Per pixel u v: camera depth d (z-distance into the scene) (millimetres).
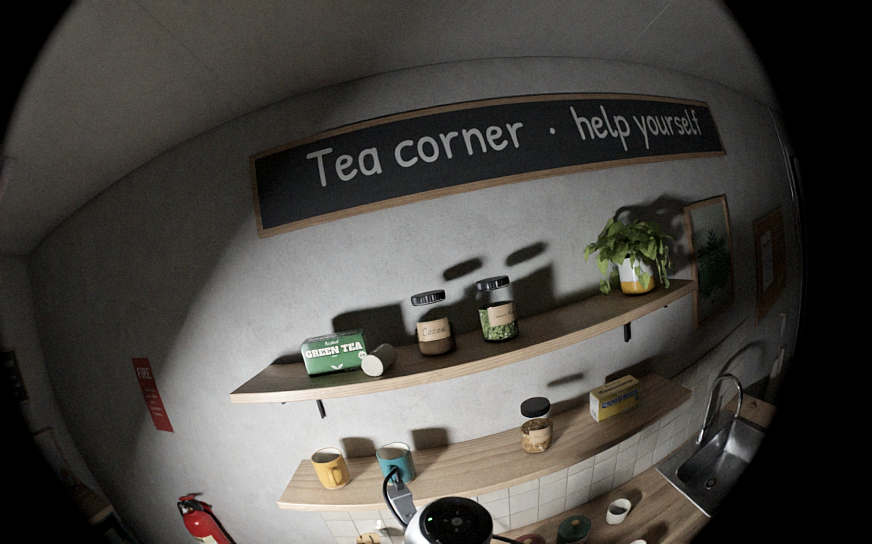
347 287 772
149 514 799
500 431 742
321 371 623
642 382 684
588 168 732
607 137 730
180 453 789
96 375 820
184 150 809
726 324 696
